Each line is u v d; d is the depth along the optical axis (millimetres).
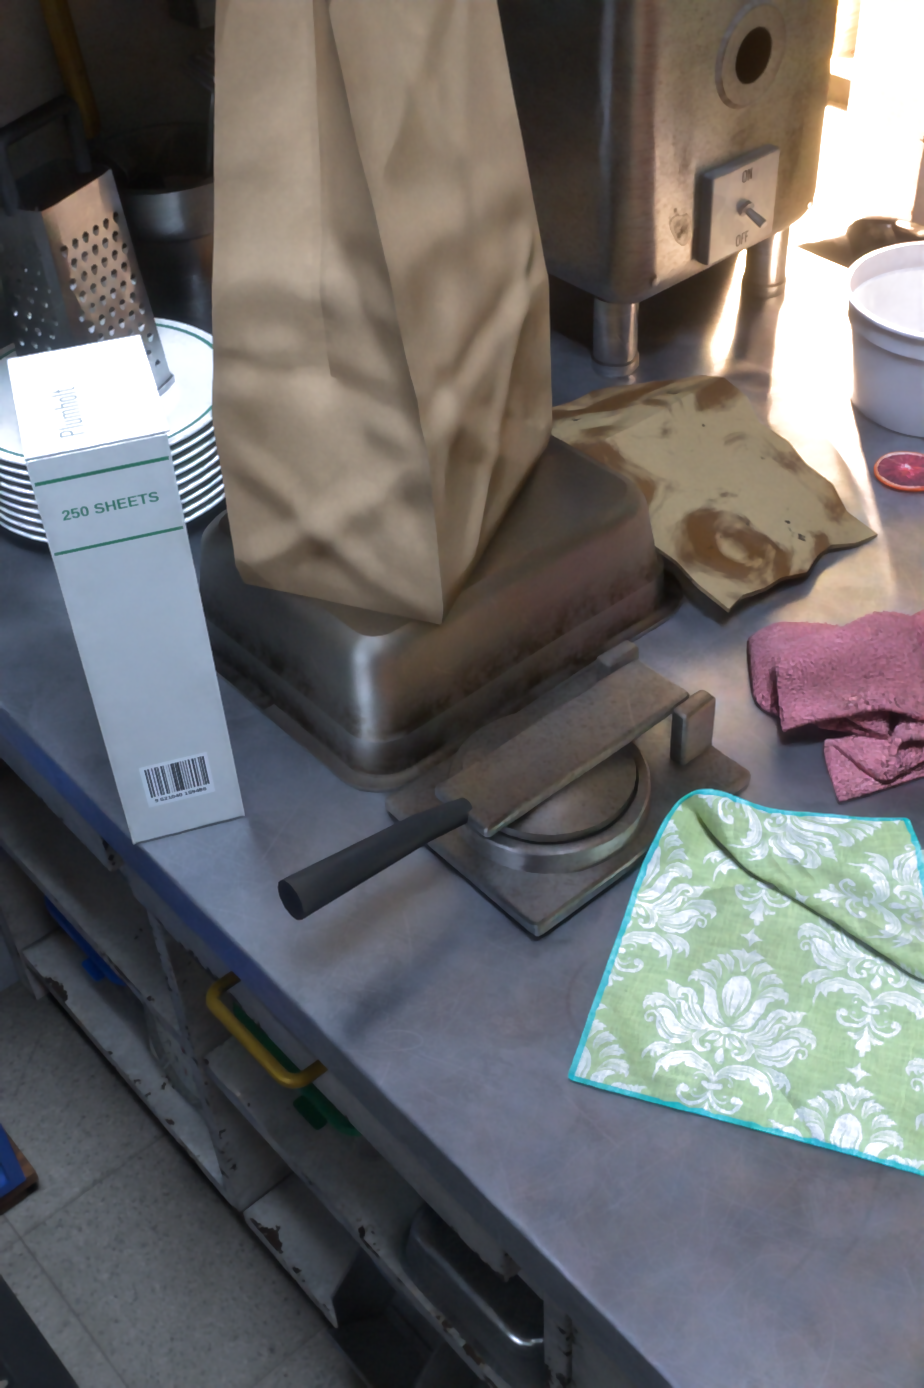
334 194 856
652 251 1314
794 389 1387
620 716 995
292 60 825
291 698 1081
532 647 1087
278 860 995
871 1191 808
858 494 1265
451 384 941
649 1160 826
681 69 1225
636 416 1255
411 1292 1232
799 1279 774
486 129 953
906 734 1012
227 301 899
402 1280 1238
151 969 1479
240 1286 1633
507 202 989
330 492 974
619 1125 843
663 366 1425
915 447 1312
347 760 1056
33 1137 1776
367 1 808
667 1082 860
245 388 939
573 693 1078
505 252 993
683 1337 755
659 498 1194
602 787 970
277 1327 1599
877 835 982
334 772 1047
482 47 940
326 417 944
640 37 1188
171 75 1463
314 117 846
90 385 858
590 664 1116
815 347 1439
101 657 904
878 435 1327
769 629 1110
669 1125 842
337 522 979
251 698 1109
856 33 3822
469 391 965
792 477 1234
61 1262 1661
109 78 1422
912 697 1029
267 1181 1593
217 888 980
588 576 1095
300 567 1018
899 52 2340
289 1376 1561
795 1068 863
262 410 947
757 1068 864
